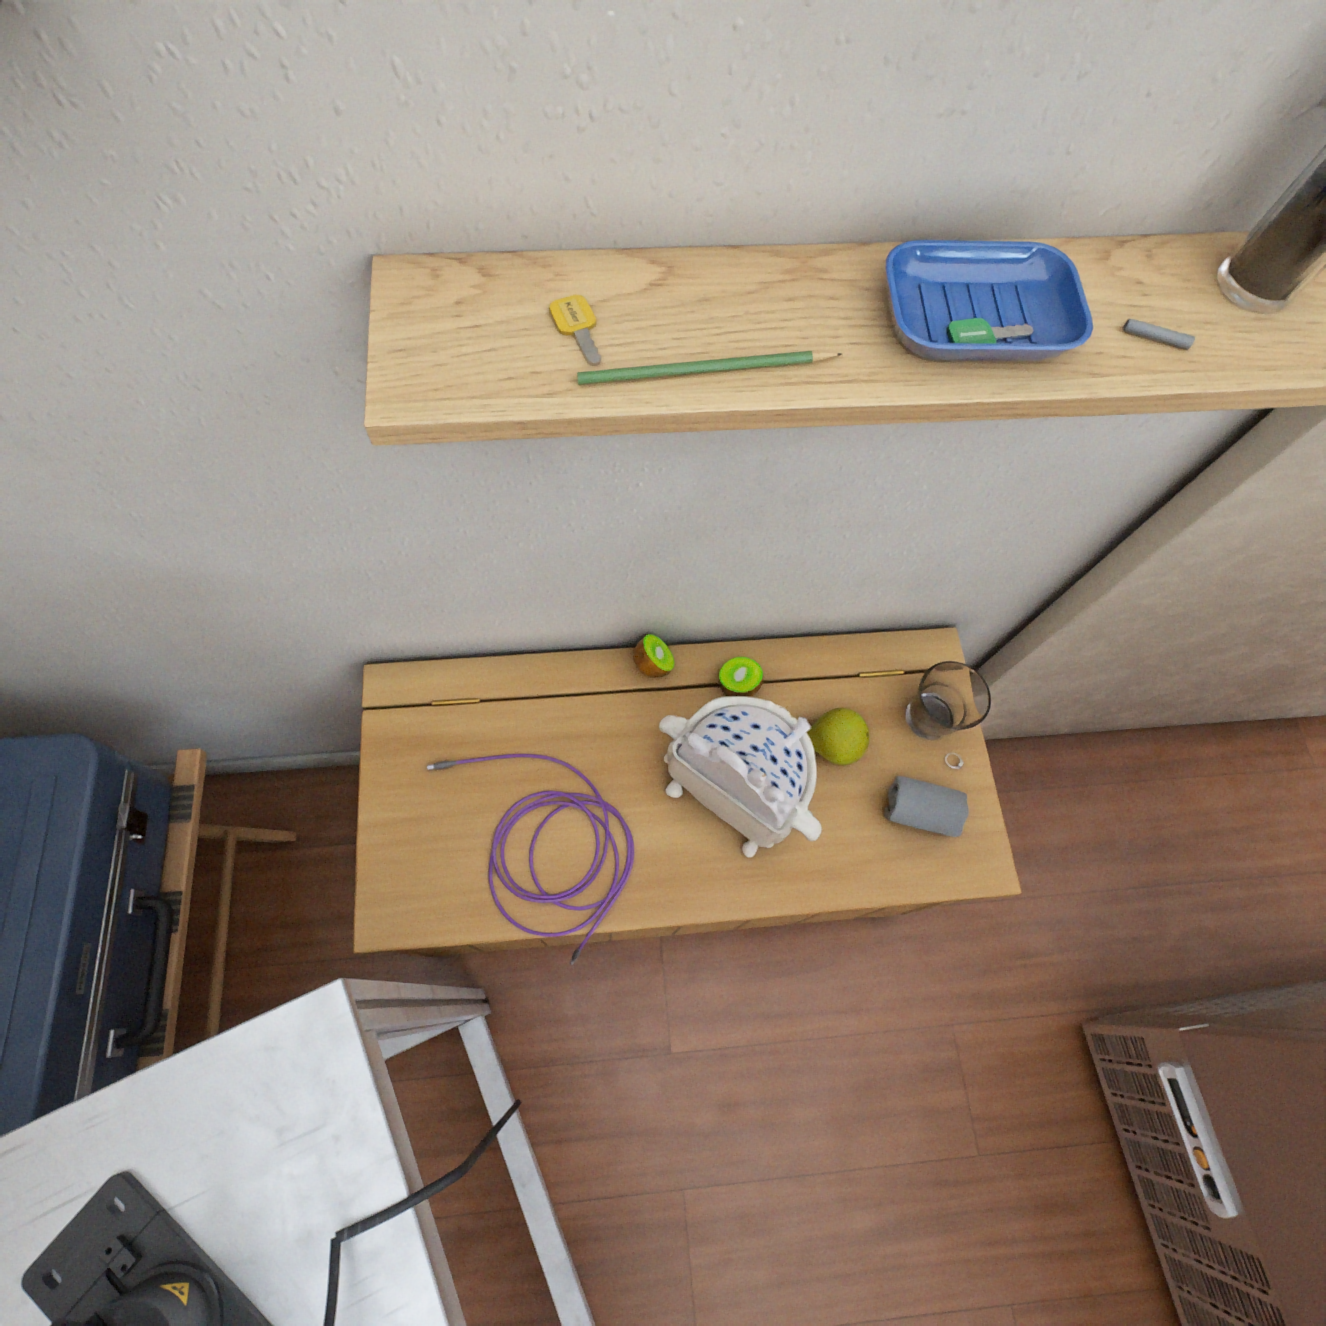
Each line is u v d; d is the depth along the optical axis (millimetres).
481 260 507
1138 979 1407
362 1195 563
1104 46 430
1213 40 434
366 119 430
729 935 1402
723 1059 1330
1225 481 773
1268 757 1571
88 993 865
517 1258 1217
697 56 415
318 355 578
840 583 990
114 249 487
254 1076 586
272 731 1301
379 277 498
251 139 434
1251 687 1374
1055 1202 1278
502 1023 1333
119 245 485
